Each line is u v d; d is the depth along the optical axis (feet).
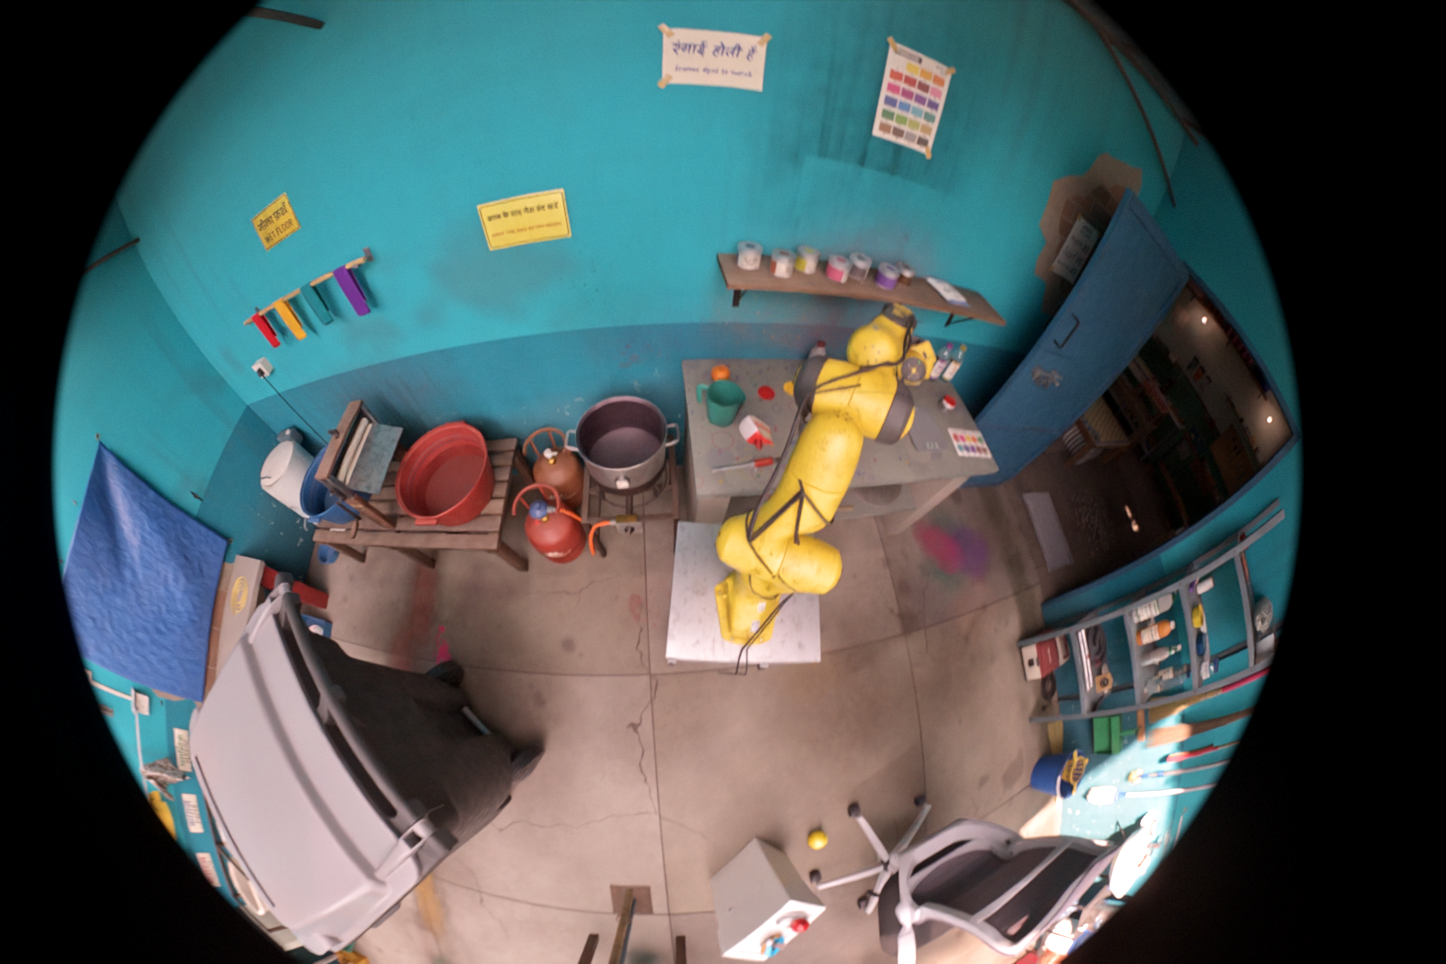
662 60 1.554
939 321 3.799
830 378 1.747
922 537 5.724
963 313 2.944
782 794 3.596
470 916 1.925
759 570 2.057
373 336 3.340
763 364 4.333
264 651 1.379
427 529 4.368
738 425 3.795
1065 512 5.854
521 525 5.849
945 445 3.638
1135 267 1.439
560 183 2.402
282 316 2.386
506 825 3.157
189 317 1.644
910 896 1.240
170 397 1.637
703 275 3.371
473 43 1.120
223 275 1.635
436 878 2.267
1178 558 1.614
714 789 3.692
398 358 3.726
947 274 3.170
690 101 1.876
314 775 0.988
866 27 1.096
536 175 2.295
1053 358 2.946
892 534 5.778
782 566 2.002
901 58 1.260
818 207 2.693
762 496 1.905
